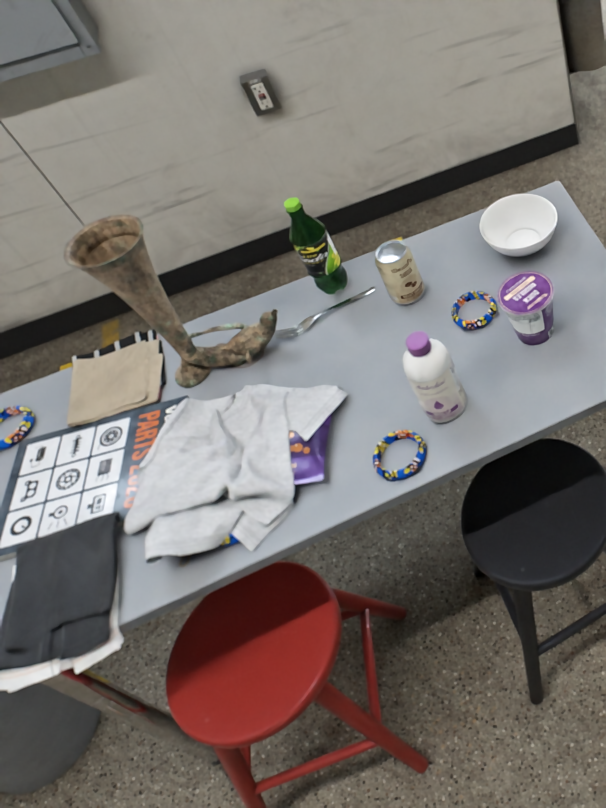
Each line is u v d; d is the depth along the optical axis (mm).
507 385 1332
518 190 2781
